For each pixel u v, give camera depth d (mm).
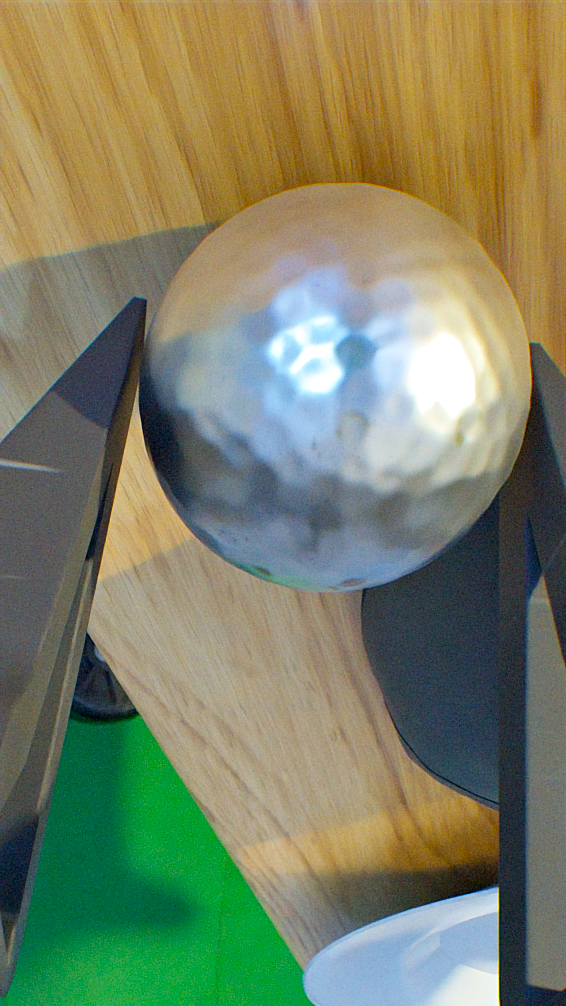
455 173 146
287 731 280
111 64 135
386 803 316
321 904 390
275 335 129
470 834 335
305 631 241
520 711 153
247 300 130
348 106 139
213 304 133
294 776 302
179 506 146
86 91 138
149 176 147
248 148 144
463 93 137
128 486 201
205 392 134
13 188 149
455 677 208
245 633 242
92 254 158
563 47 132
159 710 272
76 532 132
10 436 138
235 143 143
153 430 143
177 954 1556
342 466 131
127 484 200
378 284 128
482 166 145
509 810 157
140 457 194
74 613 150
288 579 147
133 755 1620
